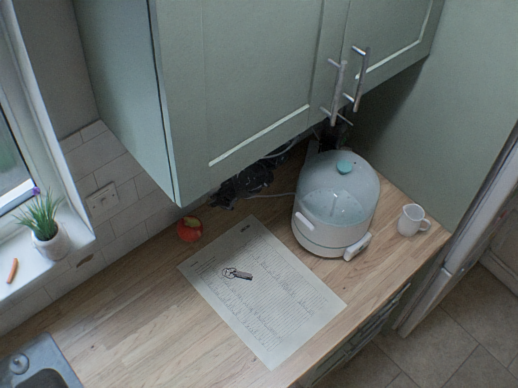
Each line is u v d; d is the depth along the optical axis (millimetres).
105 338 1316
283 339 1344
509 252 2361
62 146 1039
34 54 849
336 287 1447
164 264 1469
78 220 1346
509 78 1106
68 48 897
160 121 776
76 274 1369
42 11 801
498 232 2362
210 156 904
